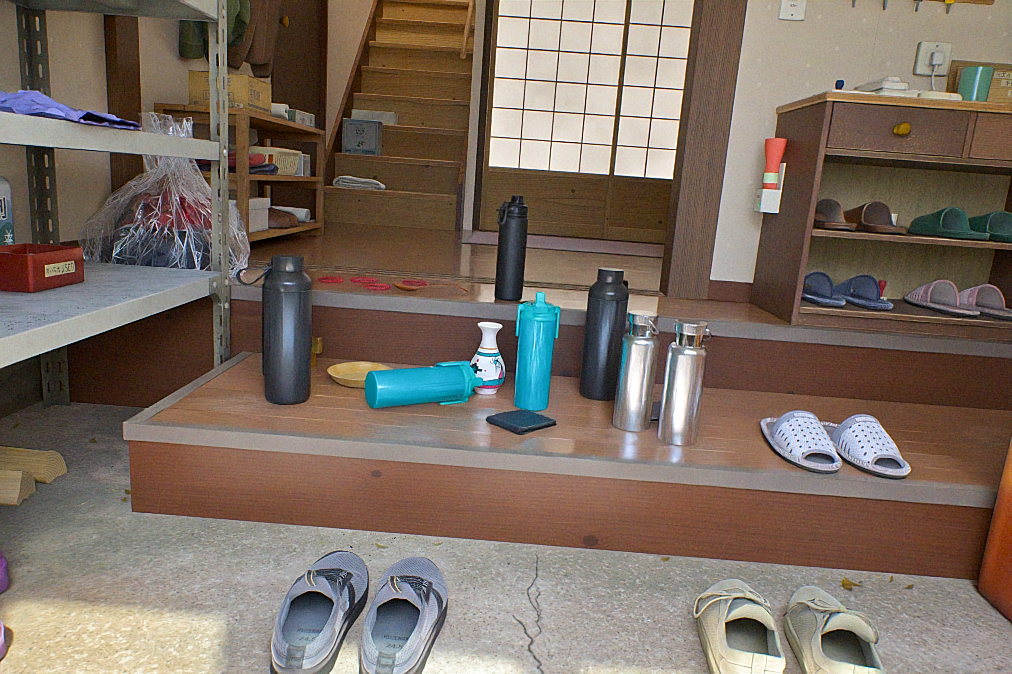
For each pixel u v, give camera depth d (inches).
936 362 67.59
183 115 88.46
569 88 165.62
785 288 70.84
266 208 102.75
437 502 49.20
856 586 47.26
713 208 78.84
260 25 107.33
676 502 48.64
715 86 76.12
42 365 67.89
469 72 196.94
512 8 162.32
